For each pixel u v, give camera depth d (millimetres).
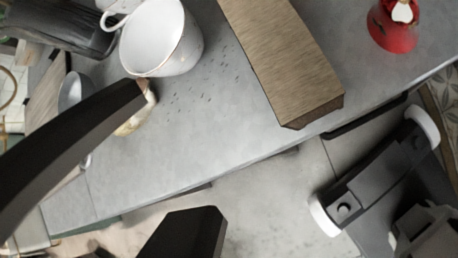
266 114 251
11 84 717
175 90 302
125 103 53
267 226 1108
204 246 58
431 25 173
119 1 265
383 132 909
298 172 1065
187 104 293
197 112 287
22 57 481
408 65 188
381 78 202
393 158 728
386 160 740
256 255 1120
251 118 258
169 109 305
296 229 1048
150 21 263
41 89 475
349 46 216
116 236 1568
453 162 732
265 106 252
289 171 1083
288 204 1074
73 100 380
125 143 337
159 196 306
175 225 69
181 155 293
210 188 1249
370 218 765
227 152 268
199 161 282
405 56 190
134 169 327
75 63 425
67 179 388
